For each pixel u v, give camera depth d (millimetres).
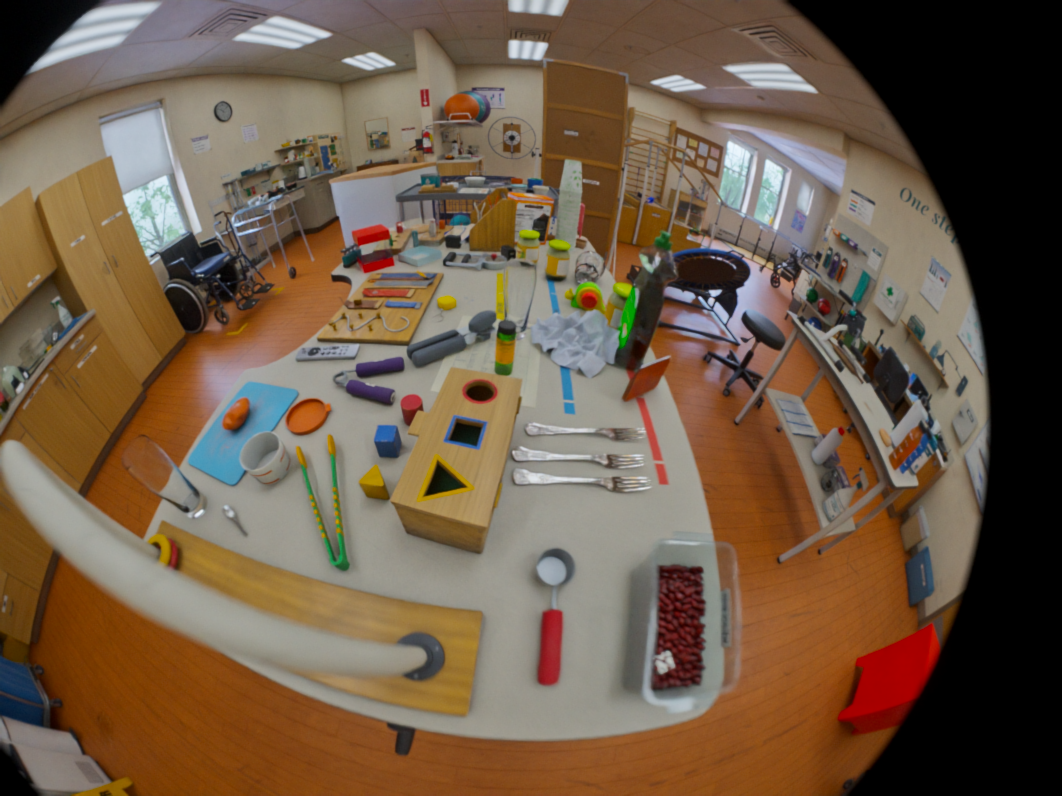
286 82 2411
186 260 2079
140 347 1729
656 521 361
